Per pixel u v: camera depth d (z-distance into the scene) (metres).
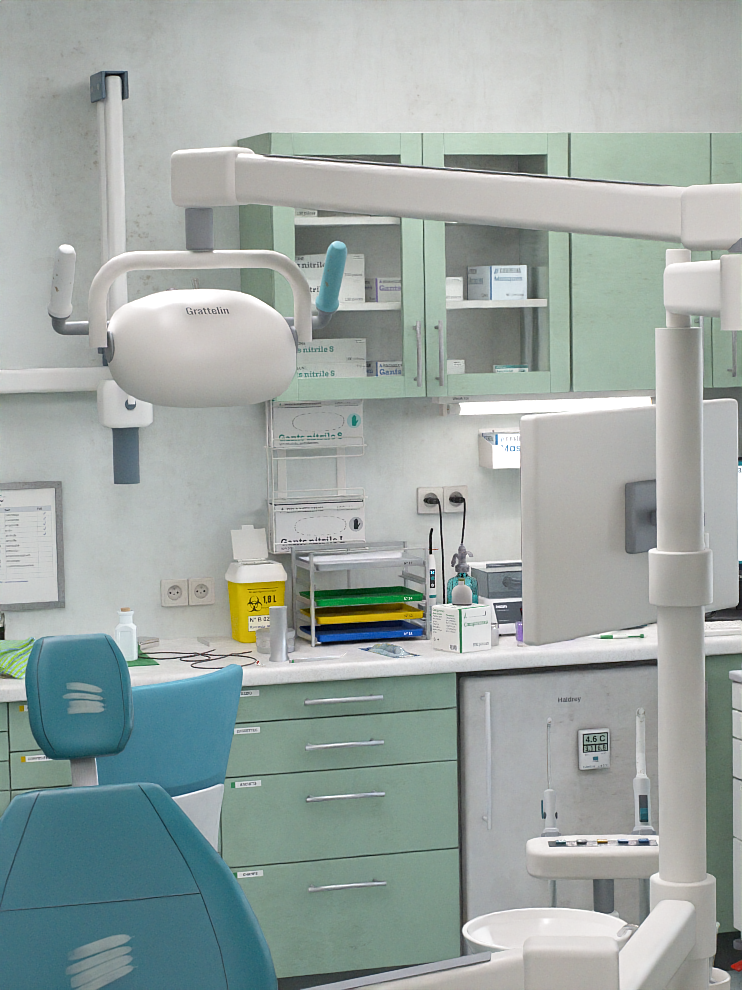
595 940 2.723
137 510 6.395
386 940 6.089
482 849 6.159
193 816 4.677
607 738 6.213
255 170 2.936
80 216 6.292
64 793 3.981
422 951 6.119
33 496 6.306
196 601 6.448
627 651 6.185
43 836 3.947
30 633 6.338
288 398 6.148
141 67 6.308
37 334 6.284
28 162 6.243
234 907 3.990
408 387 6.237
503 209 2.736
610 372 6.394
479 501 6.668
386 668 6.003
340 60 6.460
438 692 6.079
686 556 3.173
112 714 4.035
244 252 3.031
